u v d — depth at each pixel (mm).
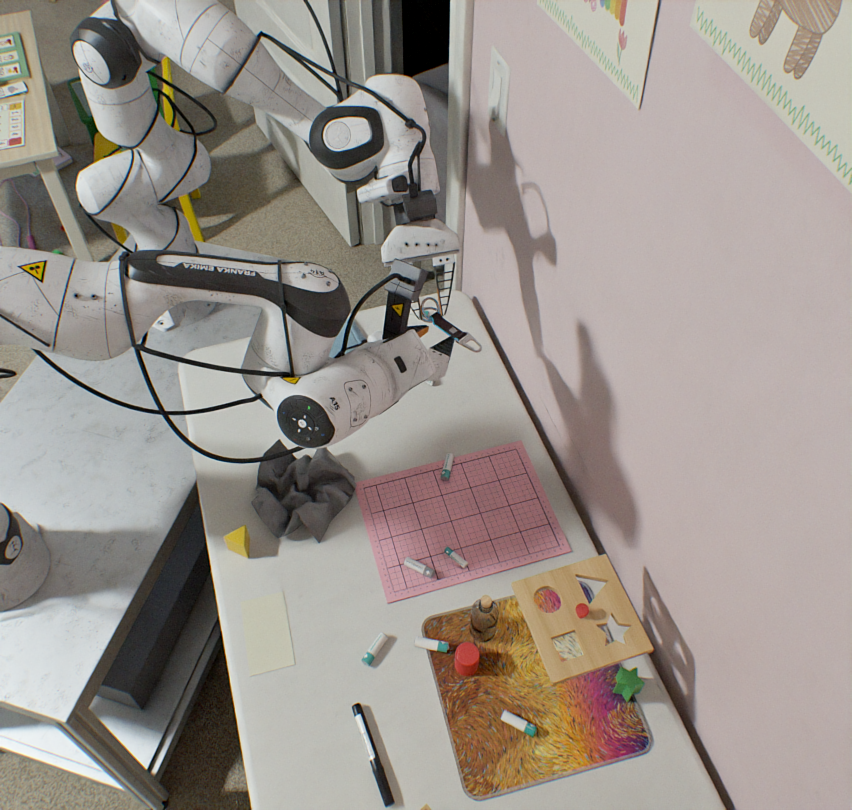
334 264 2796
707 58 753
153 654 1714
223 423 1451
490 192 1429
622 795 1067
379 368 1021
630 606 1087
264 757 1101
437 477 1372
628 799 1064
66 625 1362
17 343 910
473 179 1504
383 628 1212
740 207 758
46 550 1440
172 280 902
